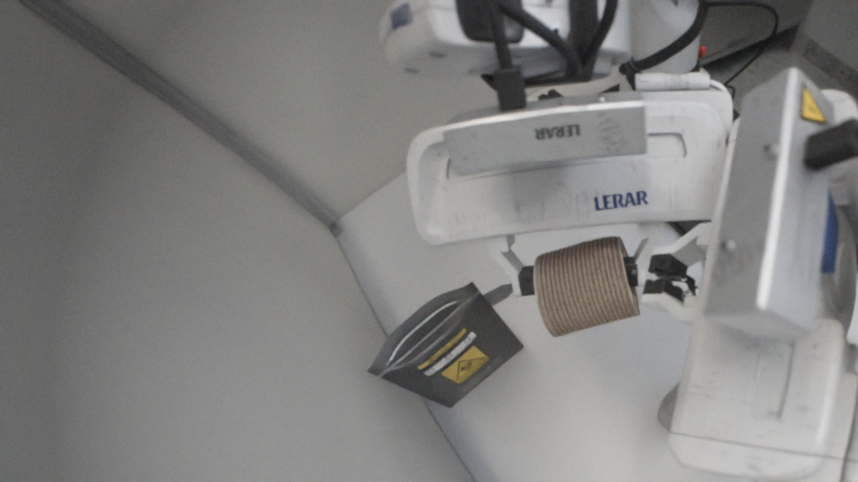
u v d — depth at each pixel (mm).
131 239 238
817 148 107
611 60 196
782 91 111
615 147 164
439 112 654
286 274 387
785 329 115
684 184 227
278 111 492
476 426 583
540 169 216
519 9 124
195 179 352
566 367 606
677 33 457
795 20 1575
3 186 209
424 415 553
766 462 159
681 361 610
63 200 226
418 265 650
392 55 151
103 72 376
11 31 322
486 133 152
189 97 445
